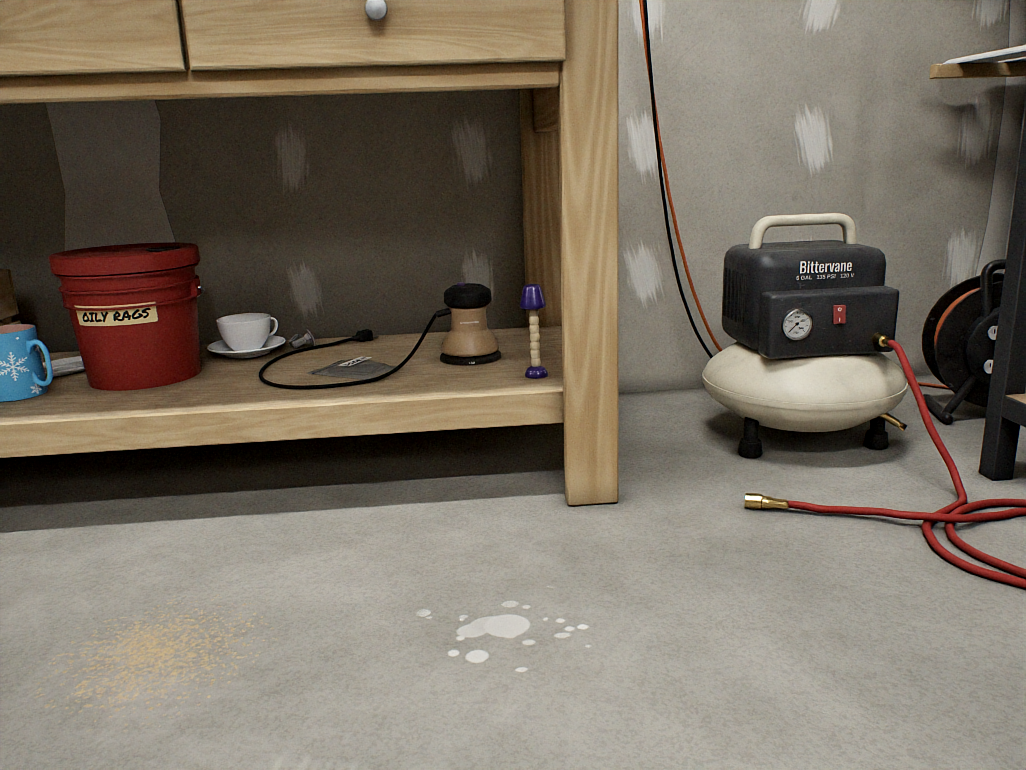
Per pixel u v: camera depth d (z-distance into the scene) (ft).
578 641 3.333
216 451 5.715
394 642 3.372
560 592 3.711
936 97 6.337
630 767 2.640
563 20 3.850
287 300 6.298
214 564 4.090
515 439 5.739
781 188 6.417
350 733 2.844
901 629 3.335
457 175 6.164
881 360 5.129
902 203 6.540
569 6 3.897
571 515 4.498
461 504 4.693
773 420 5.049
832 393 4.842
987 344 5.545
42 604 3.770
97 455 5.722
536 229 6.054
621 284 6.506
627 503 4.626
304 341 5.804
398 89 3.932
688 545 4.109
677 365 6.733
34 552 4.291
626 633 3.376
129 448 4.408
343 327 6.394
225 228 6.112
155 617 3.626
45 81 3.776
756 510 4.477
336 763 2.705
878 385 4.912
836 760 2.638
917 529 4.190
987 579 3.690
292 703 3.014
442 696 3.023
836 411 4.851
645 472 5.064
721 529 4.269
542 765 2.663
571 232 4.187
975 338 5.548
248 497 4.902
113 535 4.457
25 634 3.529
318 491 4.954
